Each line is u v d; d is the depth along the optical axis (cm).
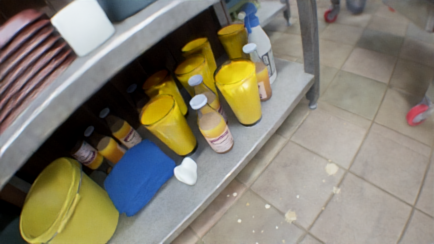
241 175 58.5
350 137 52.5
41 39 17.7
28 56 17.5
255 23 44.3
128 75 57.1
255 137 46.2
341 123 56.5
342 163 48.8
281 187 51.6
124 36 18.6
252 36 46.4
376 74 62.4
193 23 63.9
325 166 50.4
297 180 51.1
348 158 48.9
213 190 41.2
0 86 16.3
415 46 62.4
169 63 64.6
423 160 38.5
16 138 14.7
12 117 18.2
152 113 41.8
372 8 91.4
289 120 64.9
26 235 28.8
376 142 47.9
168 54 63.0
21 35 16.2
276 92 53.1
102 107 55.4
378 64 64.9
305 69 53.1
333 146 53.0
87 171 59.1
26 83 18.4
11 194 43.1
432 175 35.2
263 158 59.5
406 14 51.3
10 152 14.6
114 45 18.3
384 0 61.1
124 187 40.4
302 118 63.4
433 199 32.1
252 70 39.0
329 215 41.9
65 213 30.0
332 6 87.8
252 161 60.3
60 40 21.6
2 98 16.9
